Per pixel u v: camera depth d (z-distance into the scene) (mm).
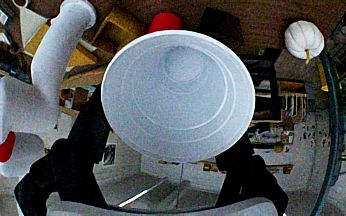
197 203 3410
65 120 2465
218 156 81
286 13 143
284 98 1891
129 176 4832
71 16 149
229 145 68
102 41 300
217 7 194
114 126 66
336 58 156
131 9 214
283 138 3962
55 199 1369
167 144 88
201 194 4115
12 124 57
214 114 90
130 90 79
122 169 4634
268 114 2253
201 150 81
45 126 139
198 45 51
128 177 4709
